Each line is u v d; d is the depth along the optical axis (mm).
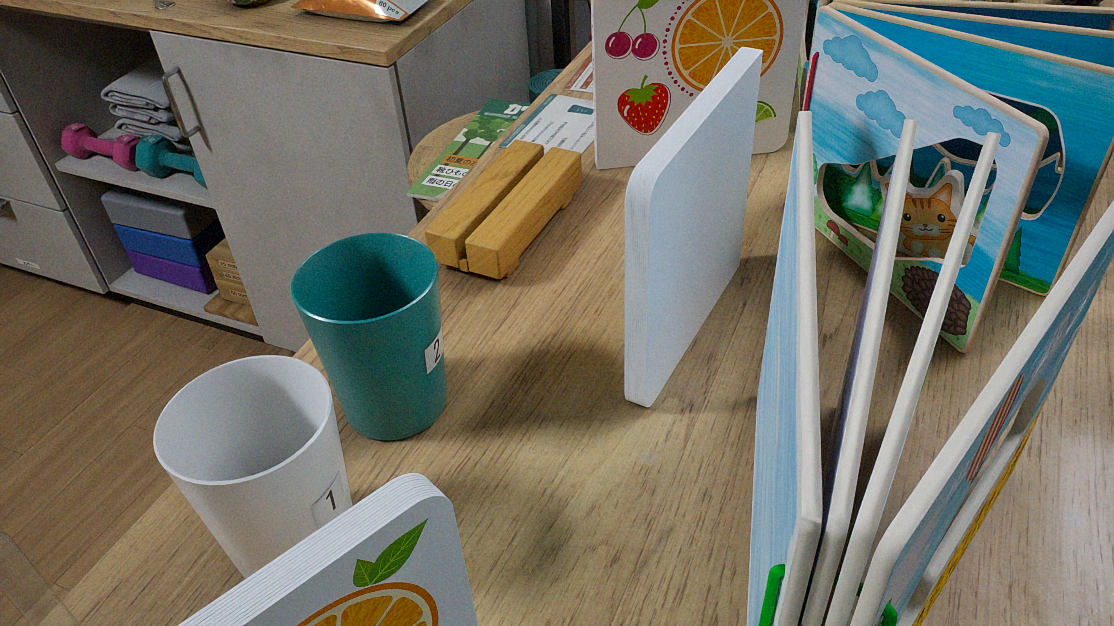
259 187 1543
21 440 1783
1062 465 443
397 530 257
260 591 237
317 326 418
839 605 231
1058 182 545
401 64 1278
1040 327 261
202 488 342
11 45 1679
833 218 584
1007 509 425
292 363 392
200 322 2033
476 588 406
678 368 510
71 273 2022
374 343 420
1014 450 380
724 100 443
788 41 628
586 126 732
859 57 512
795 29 622
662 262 430
